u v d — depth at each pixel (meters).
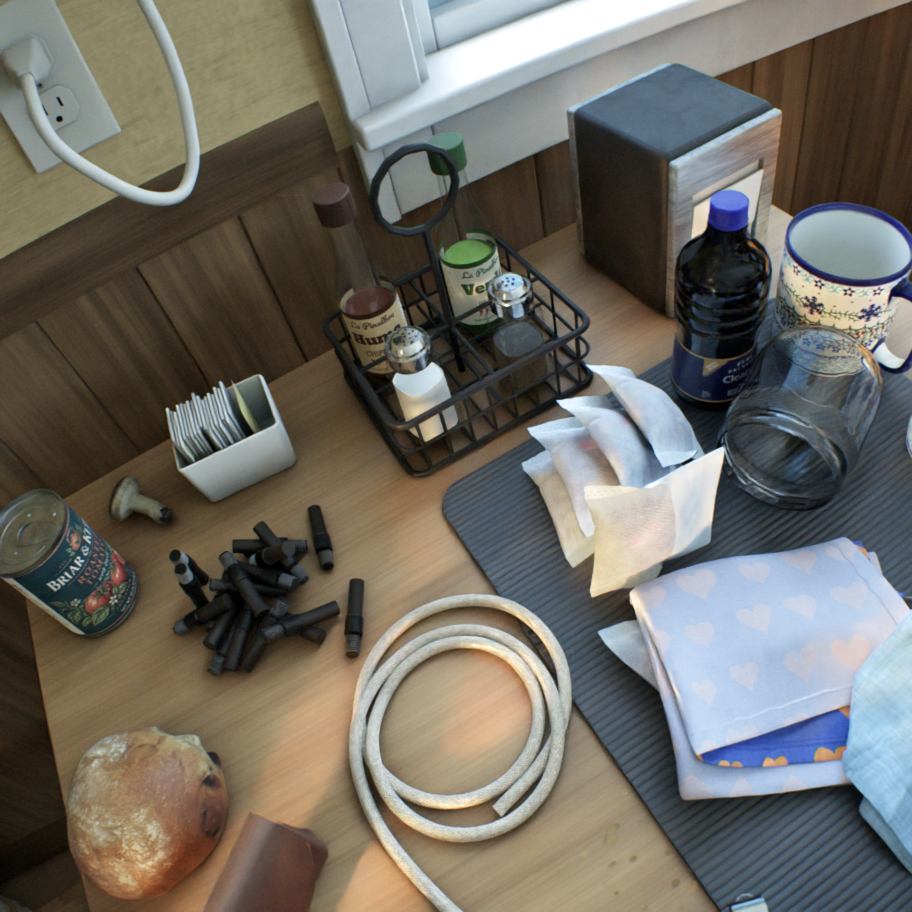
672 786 0.385
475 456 0.555
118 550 0.571
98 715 0.485
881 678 0.371
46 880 1.143
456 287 0.578
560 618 0.459
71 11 0.440
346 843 0.405
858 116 0.866
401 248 0.697
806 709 0.380
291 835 0.364
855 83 0.823
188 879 0.407
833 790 0.365
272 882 0.353
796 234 0.512
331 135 0.591
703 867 0.357
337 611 0.489
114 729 0.477
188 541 0.562
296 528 0.549
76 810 0.386
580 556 0.479
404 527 0.530
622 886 0.364
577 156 0.578
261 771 0.441
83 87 0.472
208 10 0.481
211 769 0.419
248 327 0.676
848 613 0.399
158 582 0.544
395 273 0.714
